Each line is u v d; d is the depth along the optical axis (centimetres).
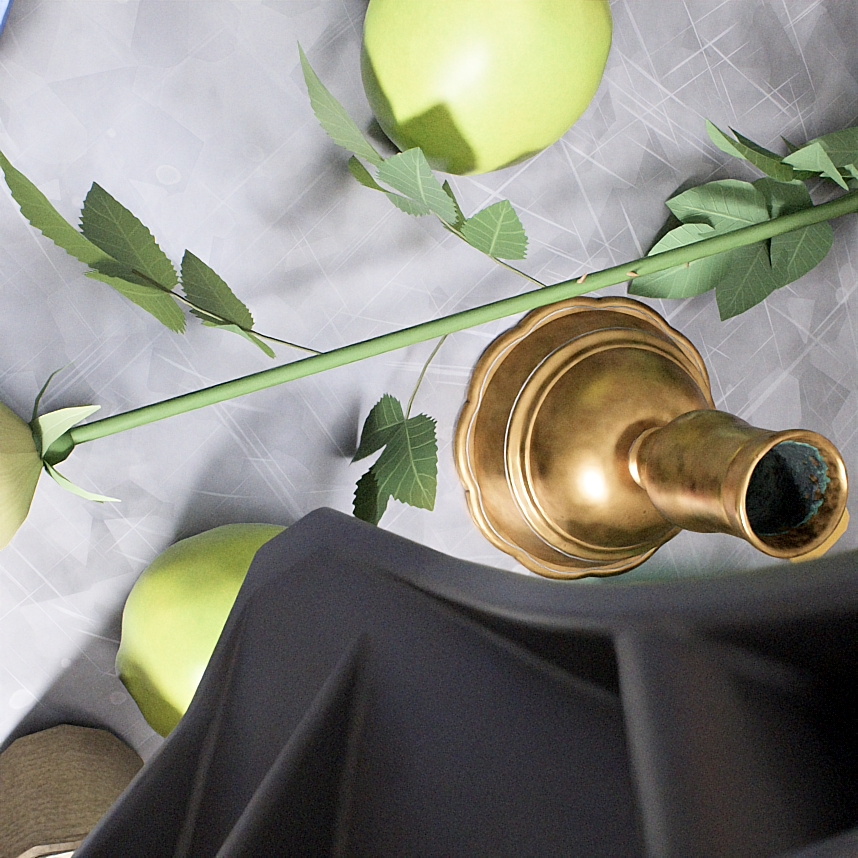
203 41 30.9
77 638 32.8
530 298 31.9
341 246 33.3
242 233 32.2
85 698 33.2
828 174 33.5
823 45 37.9
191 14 30.7
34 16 29.3
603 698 7.3
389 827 8.0
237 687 11.1
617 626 5.8
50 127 30.0
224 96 31.4
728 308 36.7
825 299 39.8
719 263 35.9
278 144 32.1
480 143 29.2
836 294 40.0
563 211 35.6
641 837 5.1
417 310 34.6
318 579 11.3
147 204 31.2
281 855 7.8
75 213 30.6
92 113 30.3
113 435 32.0
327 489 34.6
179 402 29.3
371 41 28.8
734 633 5.1
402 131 29.5
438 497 36.0
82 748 31.0
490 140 29.1
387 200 33.6
